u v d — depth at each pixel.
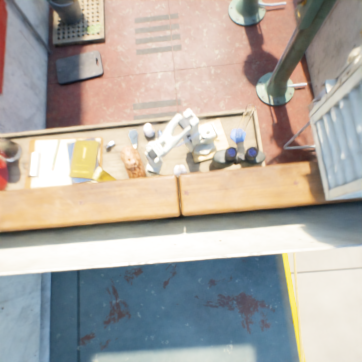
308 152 1.803
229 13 2.054
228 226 0.752
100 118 1.951
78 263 0.586
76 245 0.727
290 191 0.638
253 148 0.754
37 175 0.956
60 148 0.976
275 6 2.064
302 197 0.633
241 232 0.704
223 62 1.988
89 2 2.130
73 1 1.913
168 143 0.724
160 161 0.764
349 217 0.731
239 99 1.916
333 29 1.596
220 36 2.037
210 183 0.653
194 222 0.806
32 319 1.600
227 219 0.804
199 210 0.642
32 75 1.846
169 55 2.029
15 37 1.684
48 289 1.831
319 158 0.591
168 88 1.970
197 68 1.990
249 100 1.910
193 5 2.113
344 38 1.502
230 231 0.718
